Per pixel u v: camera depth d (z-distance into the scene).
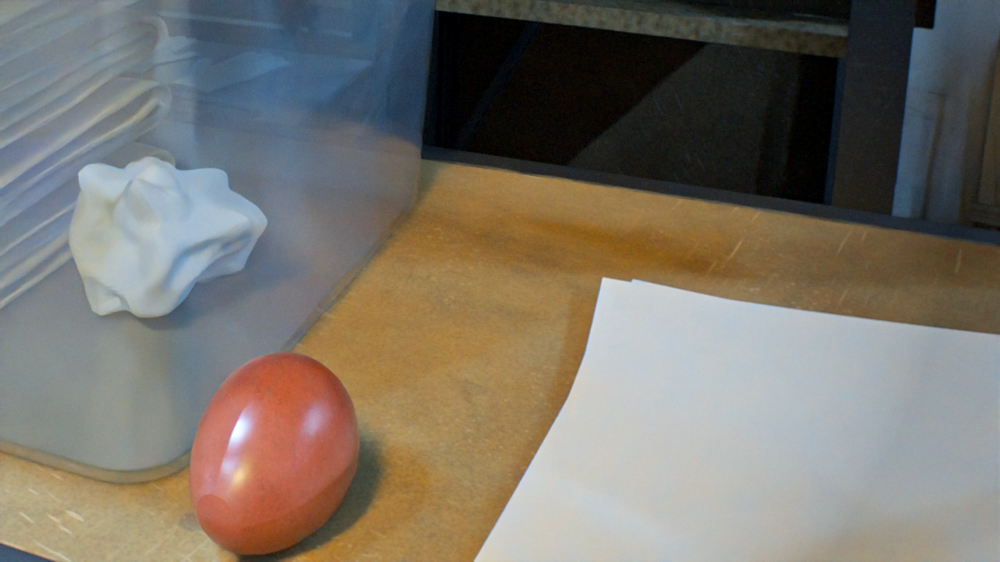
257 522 0.456
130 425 0.571
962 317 0.650
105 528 0.501
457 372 0.612
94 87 0.747
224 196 0.651
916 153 3.261
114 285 0.638
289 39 2.148
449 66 2.106
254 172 0.854
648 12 0.921
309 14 2.211
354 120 0.993
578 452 0.526
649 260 0.724
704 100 2.015
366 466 0.540
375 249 0.742
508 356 0.625
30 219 0.715
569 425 0.545
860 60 0.811
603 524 0.480
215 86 1.928
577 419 0.549
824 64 1.918
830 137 1.925
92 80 0.757
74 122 0.741
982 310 0.657
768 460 0.515
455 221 0.778
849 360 0.589
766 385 0.570
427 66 2.039
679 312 0.637
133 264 0.638
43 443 0.557
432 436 0.561
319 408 0.473
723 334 0.616
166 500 0.519
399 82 2.198
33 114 0.706
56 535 0.497
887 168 0.819
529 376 0.607
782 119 1.970
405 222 0.777
